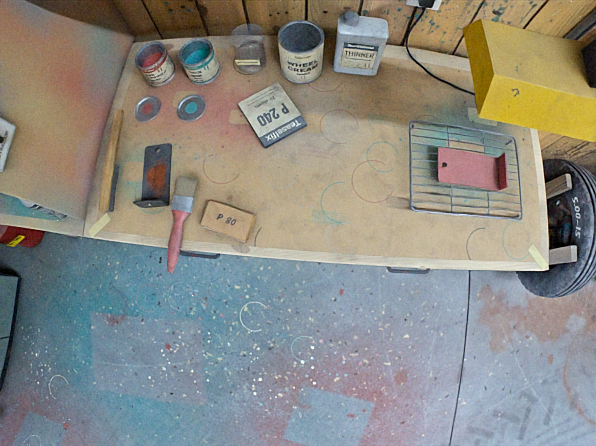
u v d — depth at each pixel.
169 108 0.832
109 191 0.754
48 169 0.610
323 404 1.465
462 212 0.769
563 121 0.356
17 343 1.508
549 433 1.387
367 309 1.556
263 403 1.468
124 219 0.774
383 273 1.589
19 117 0.503
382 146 0.803
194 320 1.551
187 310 1.561
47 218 0.777
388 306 1.557
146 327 1.542
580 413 1.404
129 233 0.767
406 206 0.773
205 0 0.757
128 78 0.858
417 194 0.779
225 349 1.523
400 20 0.790
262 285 1.584
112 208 0.774
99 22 0.692
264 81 0.842
